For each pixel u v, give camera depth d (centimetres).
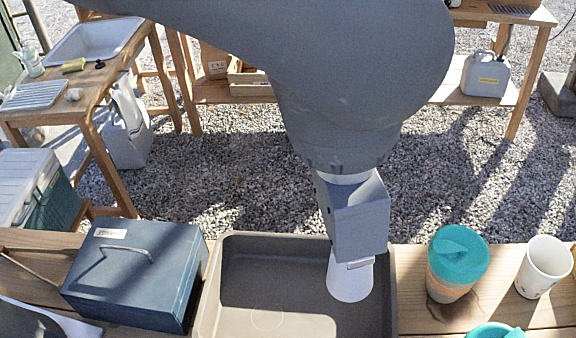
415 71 22.5
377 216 36.1
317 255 69.1
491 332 46.8
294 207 190.5
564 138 212.5
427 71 23.0
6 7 243.3
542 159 202.4
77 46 184.2
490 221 177.2
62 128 248.2
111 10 20.6
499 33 215.6
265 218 188.1
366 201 35.0
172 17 19.6
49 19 395.7
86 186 209.5
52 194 137.9
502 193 187.3
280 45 19.9
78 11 184.0
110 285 59.0
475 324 59.4
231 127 236.3
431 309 62.0
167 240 64.4
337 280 48.7
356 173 33.6
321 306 63.7
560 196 182.8
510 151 206.8
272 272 68.7
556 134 215.6
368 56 20.7
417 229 177.5
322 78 21.4
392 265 62.1
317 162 33.9
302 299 64.8
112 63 154.0
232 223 186.7
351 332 60.3
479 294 62.9
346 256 39.1
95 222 67.9
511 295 62.1
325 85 21.8
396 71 21.9
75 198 152.8
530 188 188.1
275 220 188.1
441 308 61.9
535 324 58.0
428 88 24.4
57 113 133.4
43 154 135.1
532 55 177.0
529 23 160.2
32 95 142.2
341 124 24.9
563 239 165.9
